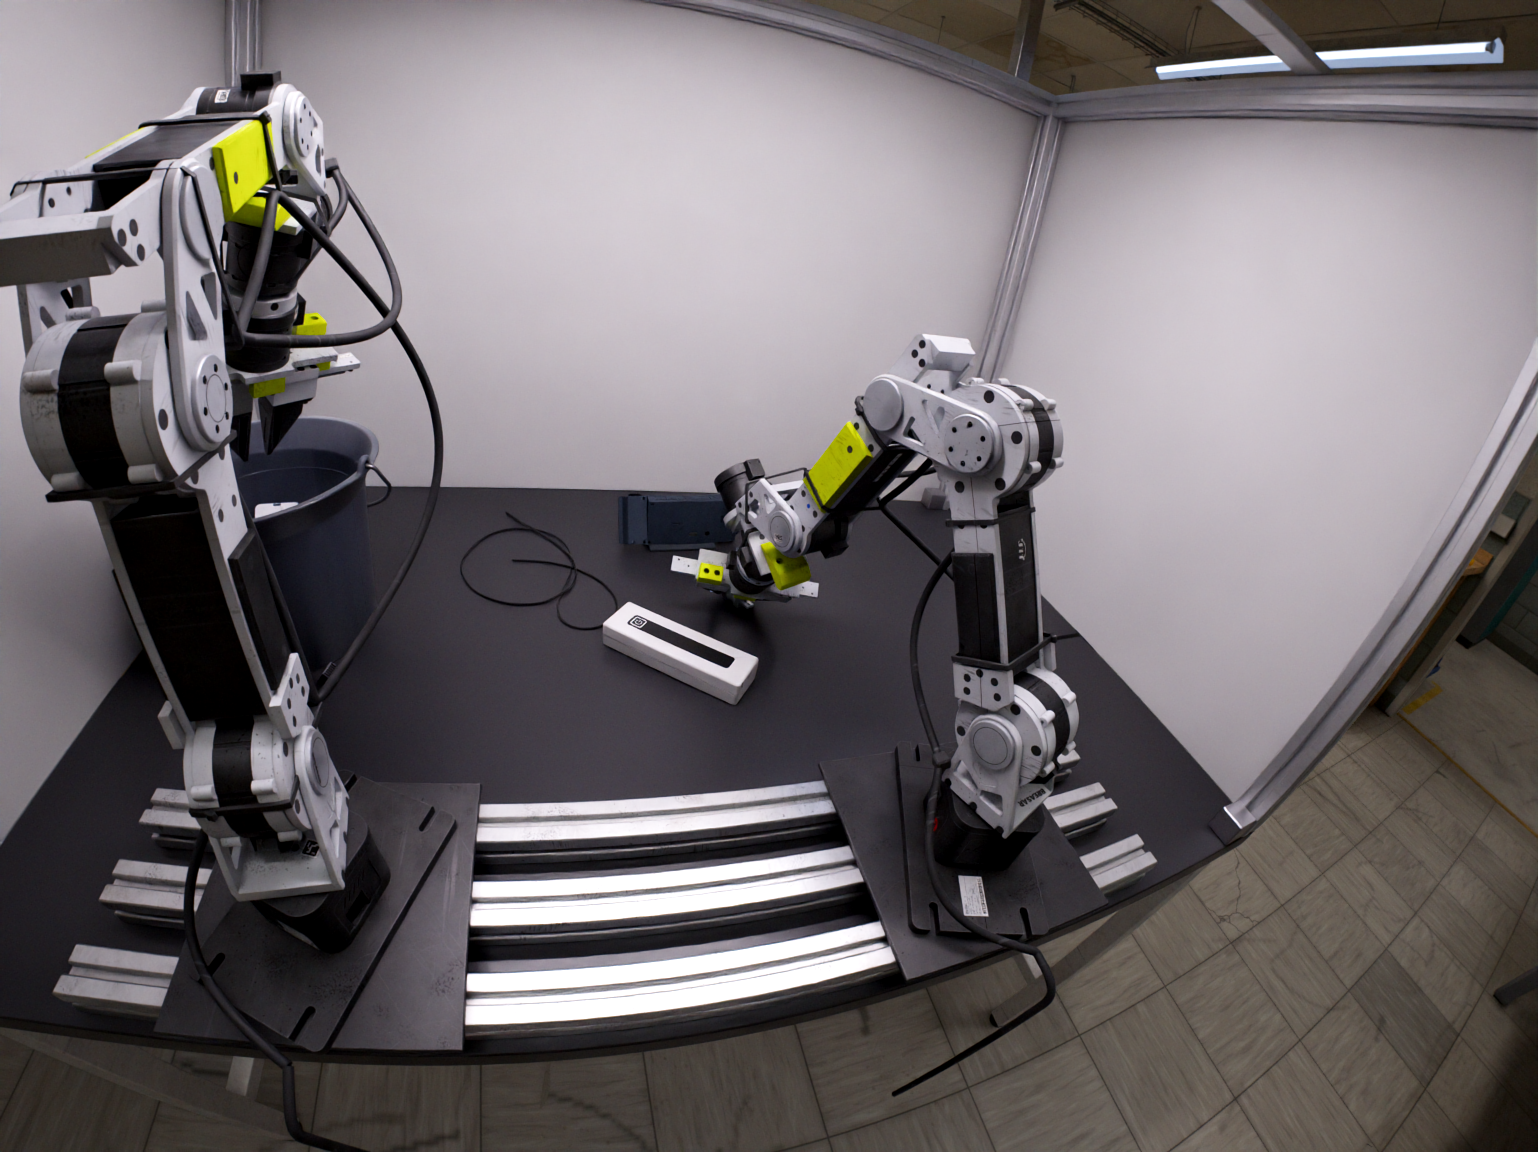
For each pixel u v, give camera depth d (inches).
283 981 10.59
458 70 26.03
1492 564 62.06
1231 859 51.91
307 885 10.84
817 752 24.67
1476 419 13.69
